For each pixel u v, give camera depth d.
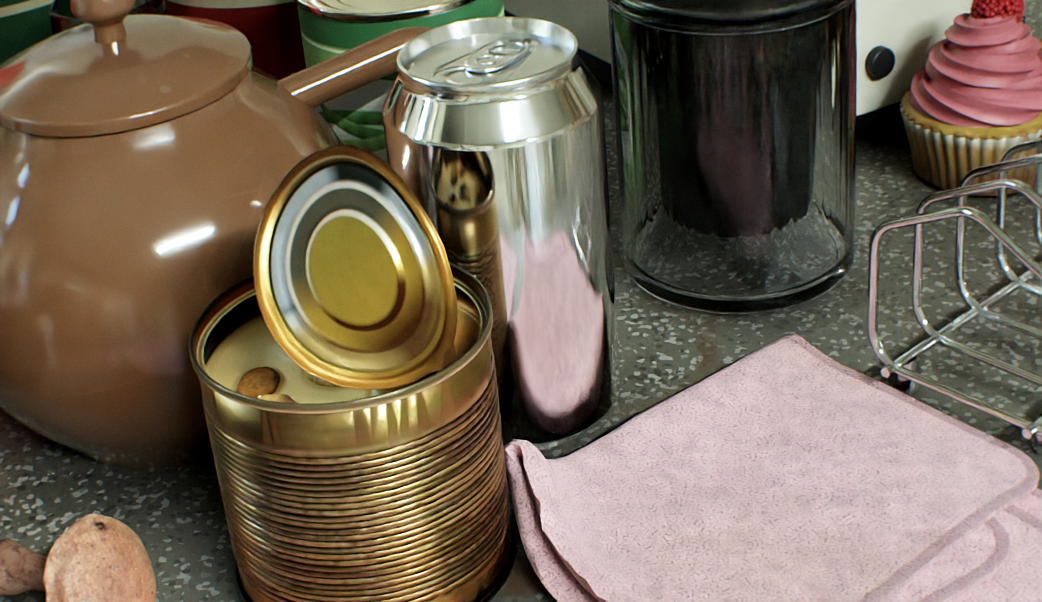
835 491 0.539
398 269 0.487
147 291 0.533
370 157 0.485
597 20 0.798
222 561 0.550
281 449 0.473
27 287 0.537
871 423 0.569
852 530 0.523
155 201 0.534
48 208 0.536
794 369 0.599
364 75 0.595
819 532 0.523
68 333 0.538
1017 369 0.576
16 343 0.546
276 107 0.570
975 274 0.654
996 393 0.589
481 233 0.533
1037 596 0.497
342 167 0.474
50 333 0.539
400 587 0.496
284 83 0.590
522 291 0.543
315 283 0.467
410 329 0.481
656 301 0.658
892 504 0.531
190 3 0.693
